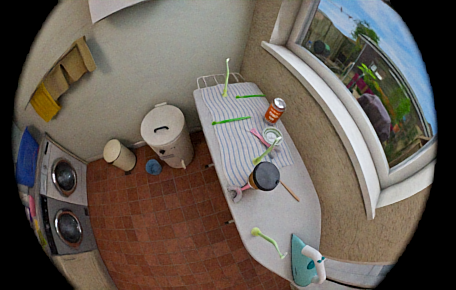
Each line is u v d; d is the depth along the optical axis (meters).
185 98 0.995
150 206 1.019
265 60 0.610
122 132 0.993
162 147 0.749
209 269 0.765
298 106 0.503
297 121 0.534
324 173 0.420
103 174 1.049
